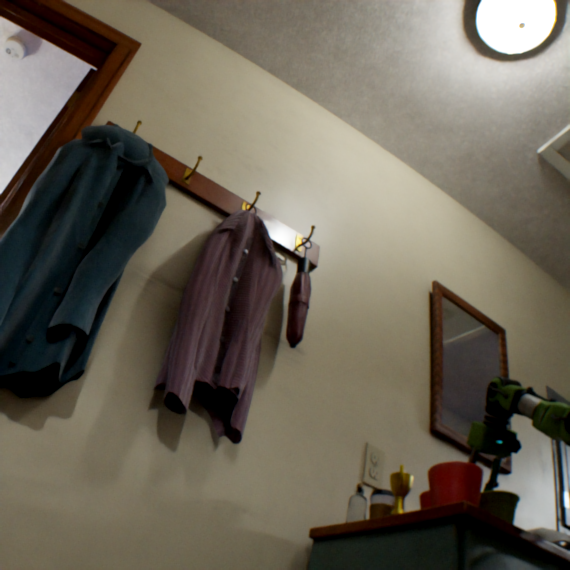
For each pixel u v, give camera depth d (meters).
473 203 2.019
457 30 1.594
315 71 1.945
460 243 1.882
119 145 1.278
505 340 1.591
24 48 2.601
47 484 0.942
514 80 1.606
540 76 1.547
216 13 1.947
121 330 1.176
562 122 1.608
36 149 1.562
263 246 1.356
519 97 1.636
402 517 0.804
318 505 1.082
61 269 1.108
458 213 2.004
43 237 1.101
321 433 1.192
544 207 1.866
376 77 1.852
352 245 1.619
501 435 0.967
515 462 1.352
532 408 0.869
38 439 0.984
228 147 1.668
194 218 1.441
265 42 1.949
